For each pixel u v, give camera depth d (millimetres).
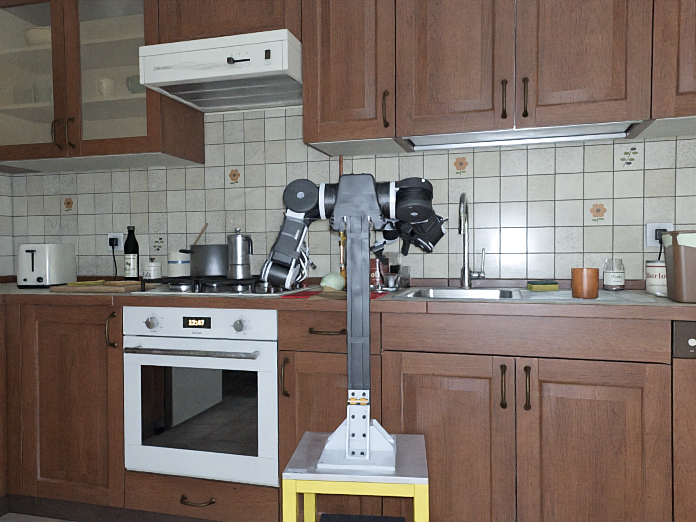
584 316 1510
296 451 1540
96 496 2032
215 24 2129
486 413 1643
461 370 1653
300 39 2031
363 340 1506
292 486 1391
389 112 1946
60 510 2158
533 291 1996
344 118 2000
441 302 1617
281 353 1814
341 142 2032
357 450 1500
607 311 1494
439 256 2229
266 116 2424
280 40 1917
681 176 1985
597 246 2066
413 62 1919
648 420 1517
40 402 2101
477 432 1646
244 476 1863
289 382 1809
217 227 2506
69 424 2059
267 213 2435
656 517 1519
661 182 2003
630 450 1535
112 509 2092
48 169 2671
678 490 1502
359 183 1473
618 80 1747
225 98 2280
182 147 2347
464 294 2066
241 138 2460
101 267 2685
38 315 2085
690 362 1485
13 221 2824
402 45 1927
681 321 1487
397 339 1705
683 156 1981
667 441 1506
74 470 2058
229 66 1971
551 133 1999
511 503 1623
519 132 1974
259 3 2074
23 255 2330
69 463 2063
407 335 1695
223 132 2486
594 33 1759
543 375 1589
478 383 1646
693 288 1512
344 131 1994
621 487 1541
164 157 2337
